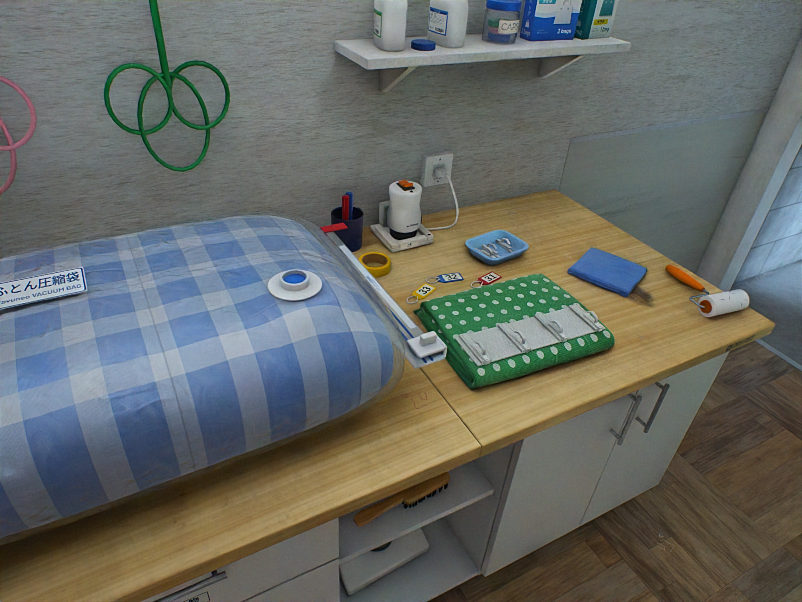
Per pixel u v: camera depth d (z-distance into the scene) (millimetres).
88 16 979
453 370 1060
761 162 2180
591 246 1480
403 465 877
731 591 1507
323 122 1293
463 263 1373
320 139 1313
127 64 1011
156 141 1144
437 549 1444
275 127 1246
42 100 1014
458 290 1277
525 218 1589
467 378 1022
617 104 1715
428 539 1465
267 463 864
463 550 1446
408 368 1057
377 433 925
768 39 1887
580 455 1256
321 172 1361
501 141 1577
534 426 967
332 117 1297
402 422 948
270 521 786
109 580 707
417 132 1429
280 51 1163
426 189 1543
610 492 1484
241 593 908
